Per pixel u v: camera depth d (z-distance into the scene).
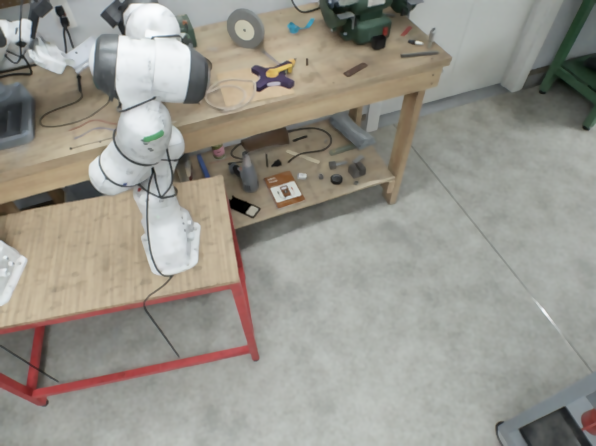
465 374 1.730
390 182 2.126
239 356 1.803
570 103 2.792
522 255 2.074
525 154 2.505
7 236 1.338
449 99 2.838
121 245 1.305
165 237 1.205
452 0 2.250
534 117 2.711
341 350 1.808
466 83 2.803
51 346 1.850
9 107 1.395
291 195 2.054
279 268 2.067
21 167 1.268
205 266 1.251
